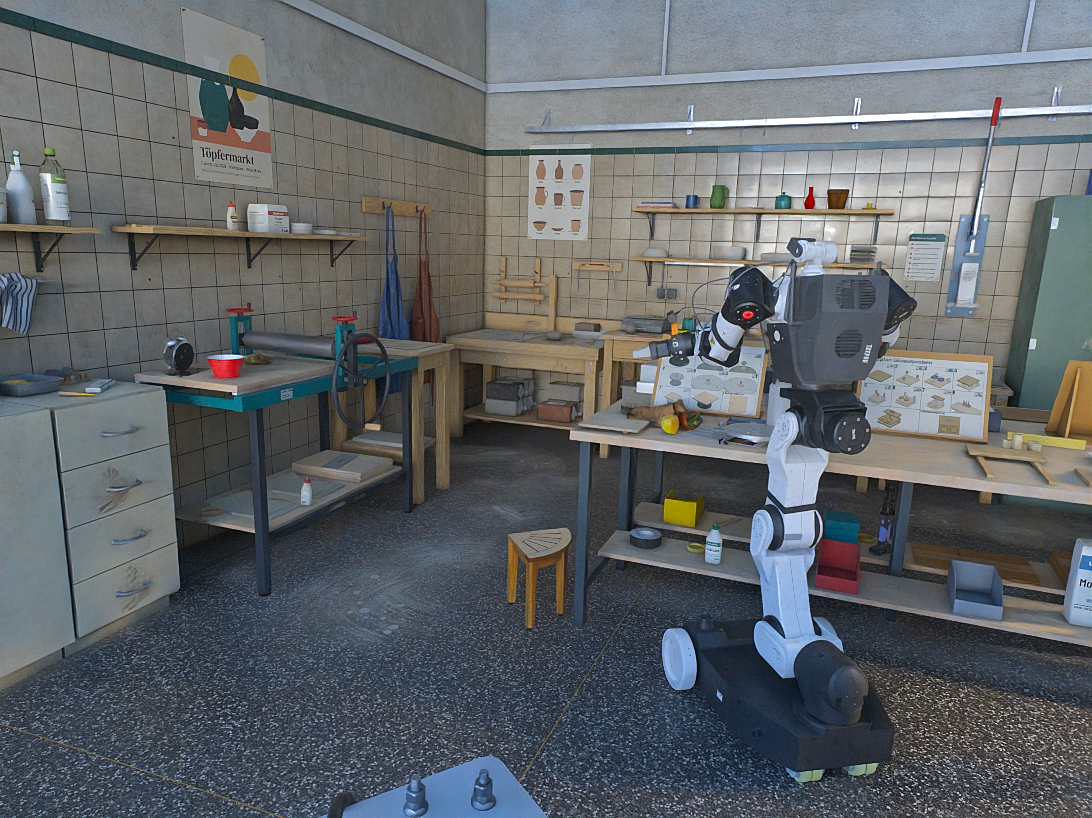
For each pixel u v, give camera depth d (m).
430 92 5.252
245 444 3.965
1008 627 2.752
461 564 3.591
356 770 2.193
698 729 2.423
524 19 5.774
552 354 5.456
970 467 2.520
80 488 2.635
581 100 5.733
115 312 3.199
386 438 4.555
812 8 5.078
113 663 2.707
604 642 2.927
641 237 5.766
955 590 2.840
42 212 2.884
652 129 5.587
